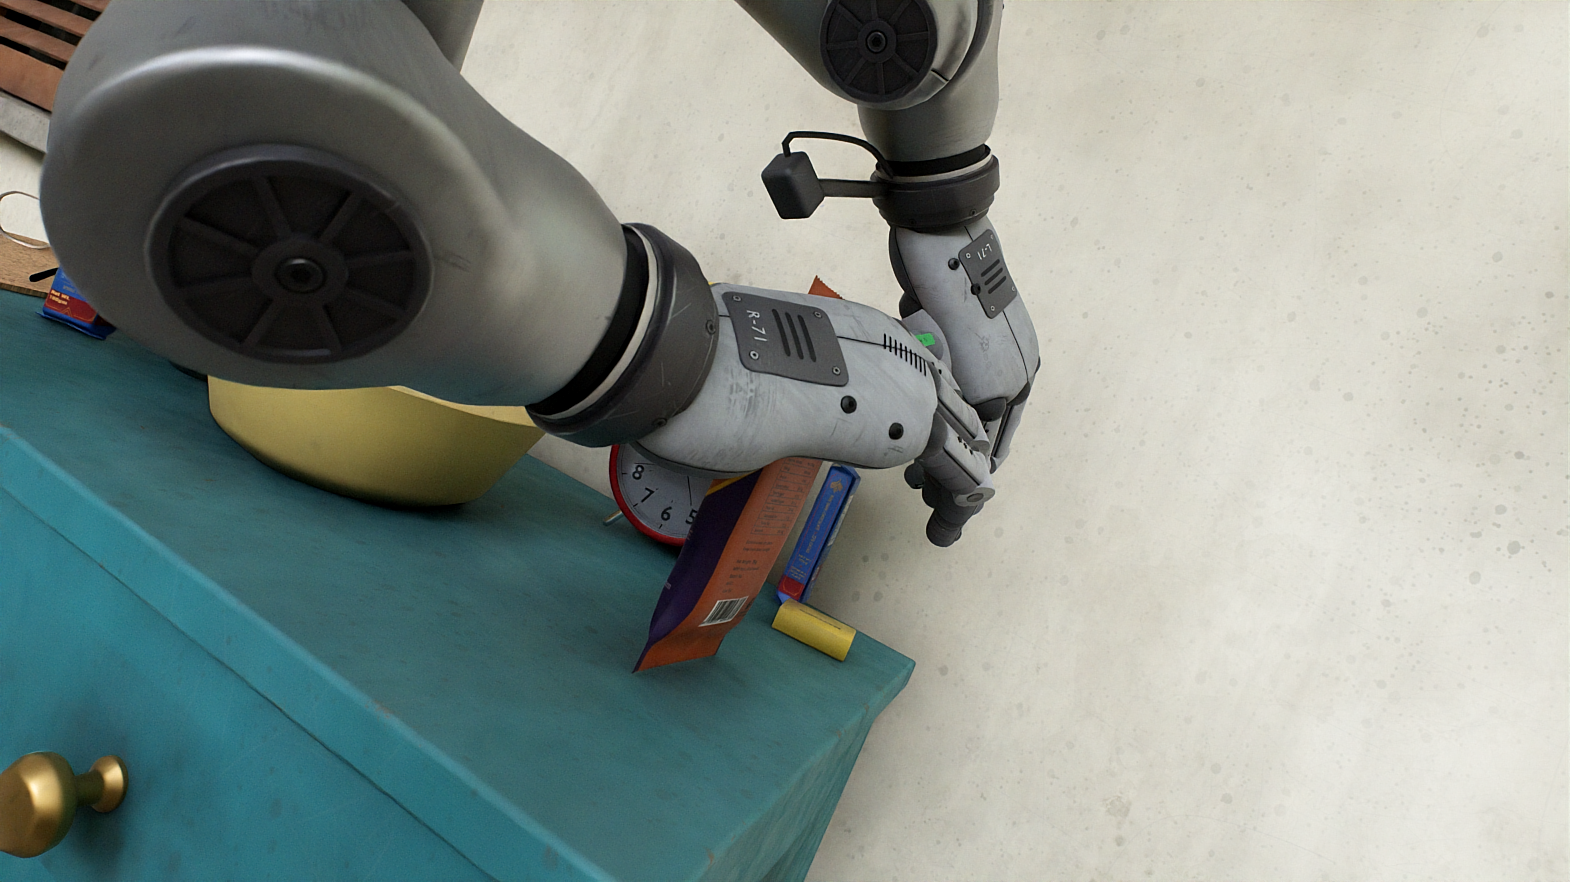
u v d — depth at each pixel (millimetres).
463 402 193
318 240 141
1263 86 603
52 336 477
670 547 618
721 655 432
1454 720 515
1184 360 594
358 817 263
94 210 130
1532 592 511
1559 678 501
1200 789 554
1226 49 615
